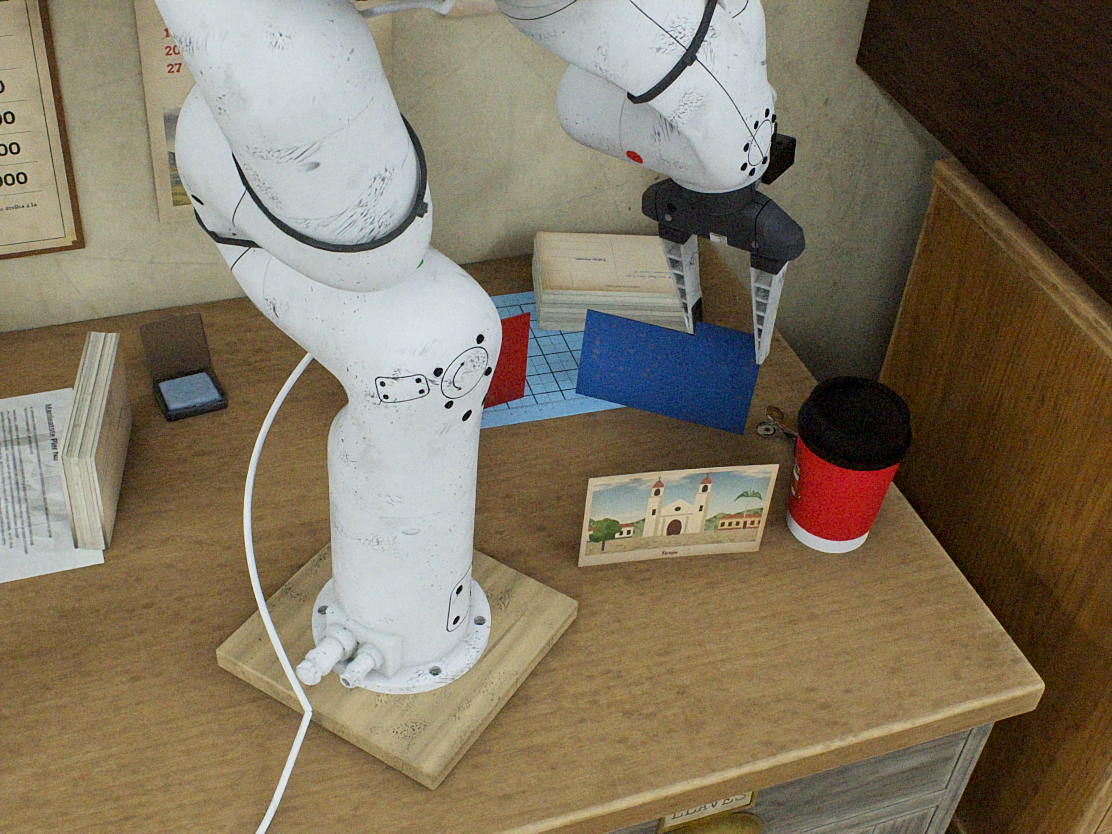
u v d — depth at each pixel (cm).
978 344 128.0
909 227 158.8
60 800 91.8
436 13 122.0
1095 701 121.0
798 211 151.4
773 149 108.8
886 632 108.1
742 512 110.3
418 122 128.2
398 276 76.6
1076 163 113.3
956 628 109.0
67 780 93.0
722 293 139.5
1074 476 118.6
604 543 109.7
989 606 133.4
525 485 117.1
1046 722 128.1
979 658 106.9
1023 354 122.1
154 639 102.3
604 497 106.3
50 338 126.5
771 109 89.6
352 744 96.9
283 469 116.4
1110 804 124.9
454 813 93.4
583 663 103.7
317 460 117.5
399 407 82.0
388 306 80.4
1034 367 121.0
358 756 96.2
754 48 94.7
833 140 146.7
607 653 104.6
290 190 69.9
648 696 101.9
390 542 90.5
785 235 104.9
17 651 100.5
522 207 138.4
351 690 98.1
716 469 106.8
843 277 160.2
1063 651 124.0
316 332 83.5
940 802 115.5
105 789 92.7
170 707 98.0
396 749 94.7
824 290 160.5
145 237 125.9
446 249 138.4
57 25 111.1
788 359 132.4
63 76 113.9
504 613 104.3
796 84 140.4
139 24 113.0
